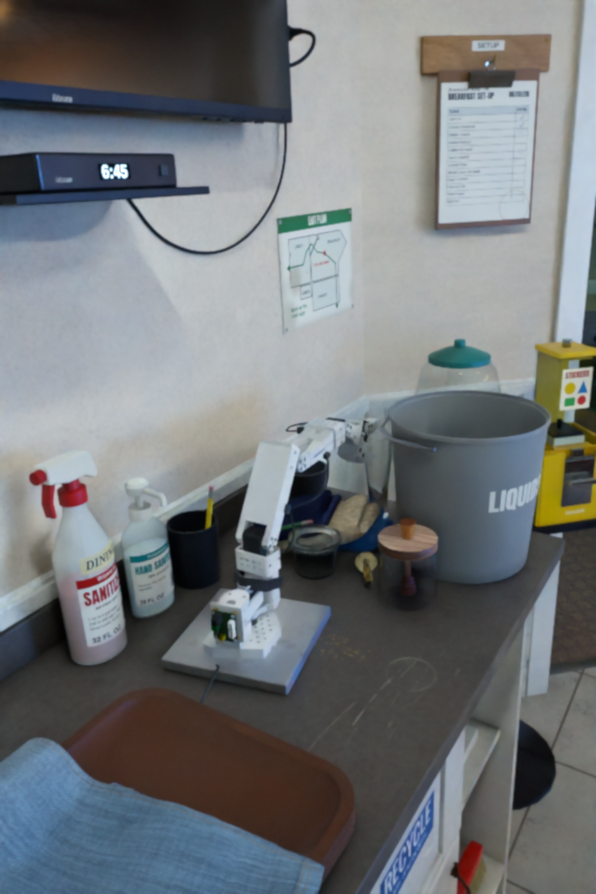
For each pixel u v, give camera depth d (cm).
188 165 105.8
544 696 208.9
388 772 72.5
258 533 90.8
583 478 152.7
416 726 78.4
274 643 90.6
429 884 90.7
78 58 76.9
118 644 92.7
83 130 89.1
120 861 58.9
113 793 65.5
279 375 135.2
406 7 140.3
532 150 152.4
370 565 109.7
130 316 100.7
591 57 149.6
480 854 141.5
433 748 75.3
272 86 106.0
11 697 86.2
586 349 148.2
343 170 143.1
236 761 71.5
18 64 71.2
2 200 65.6
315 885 56.5
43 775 64.5
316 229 137.6
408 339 164.4
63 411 93.4
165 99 88.5
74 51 76.4
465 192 152.3
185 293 109.6
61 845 60.9
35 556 93.2
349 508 116.4
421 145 150.0
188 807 63.4
